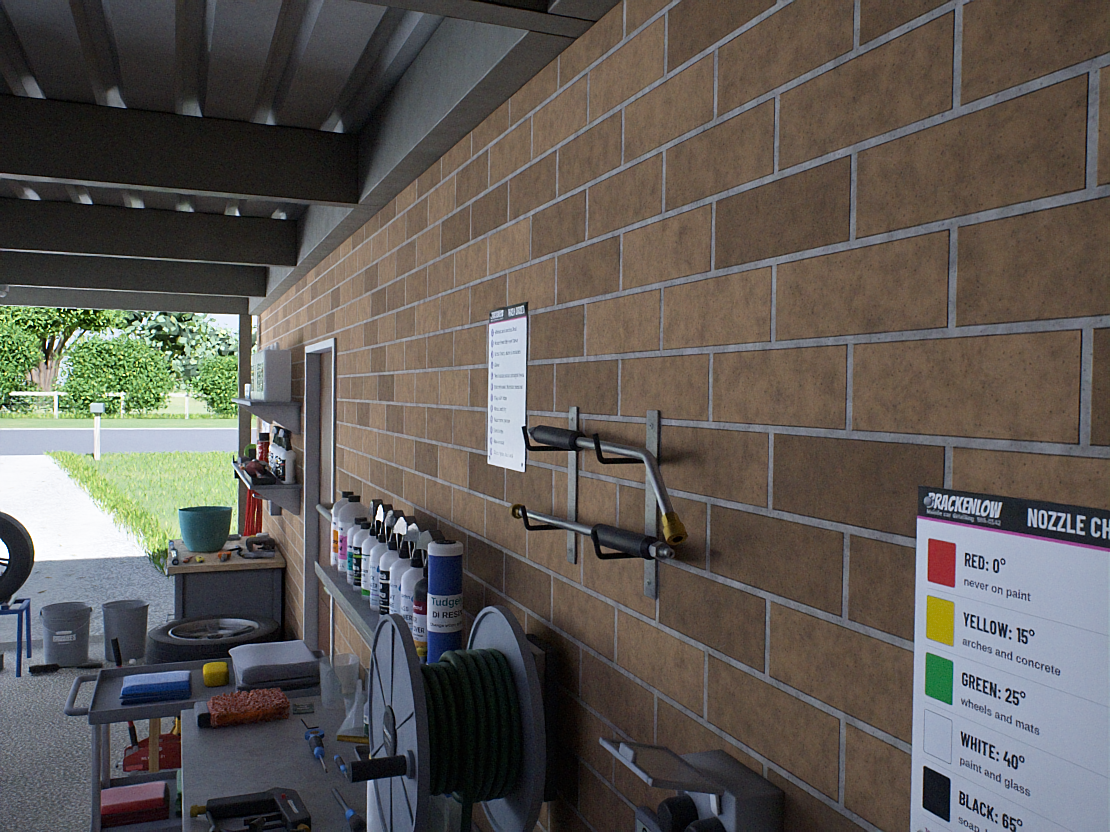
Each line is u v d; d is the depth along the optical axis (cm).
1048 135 66.1
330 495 399.5
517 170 169.1
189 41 209.3
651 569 120.1
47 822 398.2
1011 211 69.0
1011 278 69.0
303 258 389.4
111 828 286.9
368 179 257.9
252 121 268.1
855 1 85.0
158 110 252.1
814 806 90.0
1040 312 66.7
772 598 96.5
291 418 463.4
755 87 99.6
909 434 78.5
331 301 371.1
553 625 152.3
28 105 241.0
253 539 548.8
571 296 145.8
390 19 195.4
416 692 132.6
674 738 115.3
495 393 179.6
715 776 97.5
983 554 71.0
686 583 112.7
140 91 236.1
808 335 91.1
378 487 284.0
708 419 108.2
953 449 74.1
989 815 70.4
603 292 134.9
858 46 84.6
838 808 86.8
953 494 73.8
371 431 294.4
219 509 564.5
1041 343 66.6
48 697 558.3
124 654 633.1
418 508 237.1
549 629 153.9
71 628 620.2
